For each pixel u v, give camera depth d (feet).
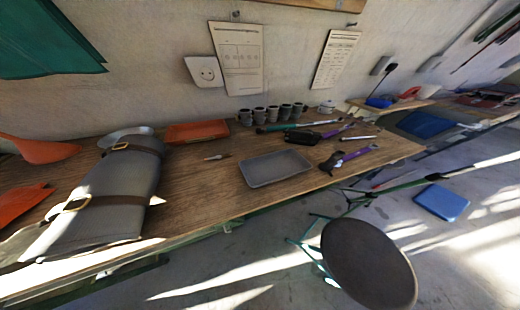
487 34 1.884
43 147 0.988
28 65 0.697
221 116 1.651
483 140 5.954
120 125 1.324
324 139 1.344
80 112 1.117
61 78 0.913
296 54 1.312
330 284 2.236
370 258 1.375
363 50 1.531
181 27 0.899
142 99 1.192
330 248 1.441
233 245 2.652
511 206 3.423
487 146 5.581
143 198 0.658
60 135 1.217
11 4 0.546
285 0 0.926
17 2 0.546
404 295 1.173
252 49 1.124
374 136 1.349
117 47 0.878
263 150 1.184
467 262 2.499
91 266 0.552
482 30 1.915
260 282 2.241
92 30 0.788
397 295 1.172
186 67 1.099
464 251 2.636
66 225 0.450
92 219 0.482
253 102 1.633
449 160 4.825
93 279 1.388
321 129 1.509
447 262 2.494
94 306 2.007
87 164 1.011
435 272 2.379
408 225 3.010
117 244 0.610
